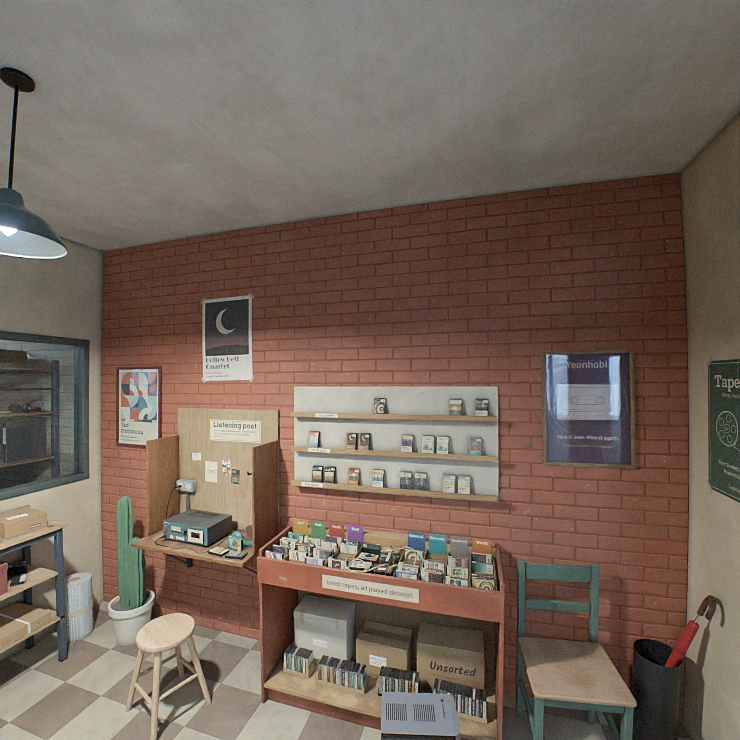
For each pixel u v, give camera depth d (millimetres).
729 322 1494
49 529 2180
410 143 1636
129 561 2437
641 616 1847
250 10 1013
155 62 1179
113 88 1281
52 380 2985
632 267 1887
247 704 1964
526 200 2043
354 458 2289
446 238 2165
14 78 1181
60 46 1097
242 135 1568
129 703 1892
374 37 1108
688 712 1727
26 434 2835
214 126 1505
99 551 2879
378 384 2269
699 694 1647
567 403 1962
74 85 1256
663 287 1846
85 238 2664
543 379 1988
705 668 1613
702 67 1181
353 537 2202
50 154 1649
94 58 1150
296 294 2440
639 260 1878
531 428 2018
